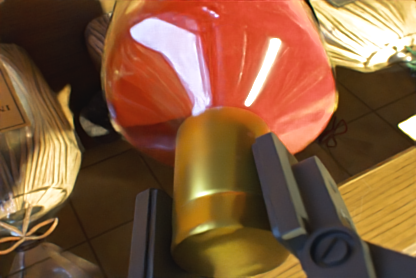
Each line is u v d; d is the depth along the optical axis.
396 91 0.611
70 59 0.436
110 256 0.465
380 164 0.234
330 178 0.120
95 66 0.415
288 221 0.094
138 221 0.125
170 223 0.129
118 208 0.503
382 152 0.543
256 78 0.136
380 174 0.228
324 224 0.098
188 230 0.107
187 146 0.131
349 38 0.374
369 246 0.088
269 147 0.115
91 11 0.406
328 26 0.380
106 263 0.460
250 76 0.136
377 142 0.554
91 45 0.394
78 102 0.487
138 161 0.546
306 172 0.112
